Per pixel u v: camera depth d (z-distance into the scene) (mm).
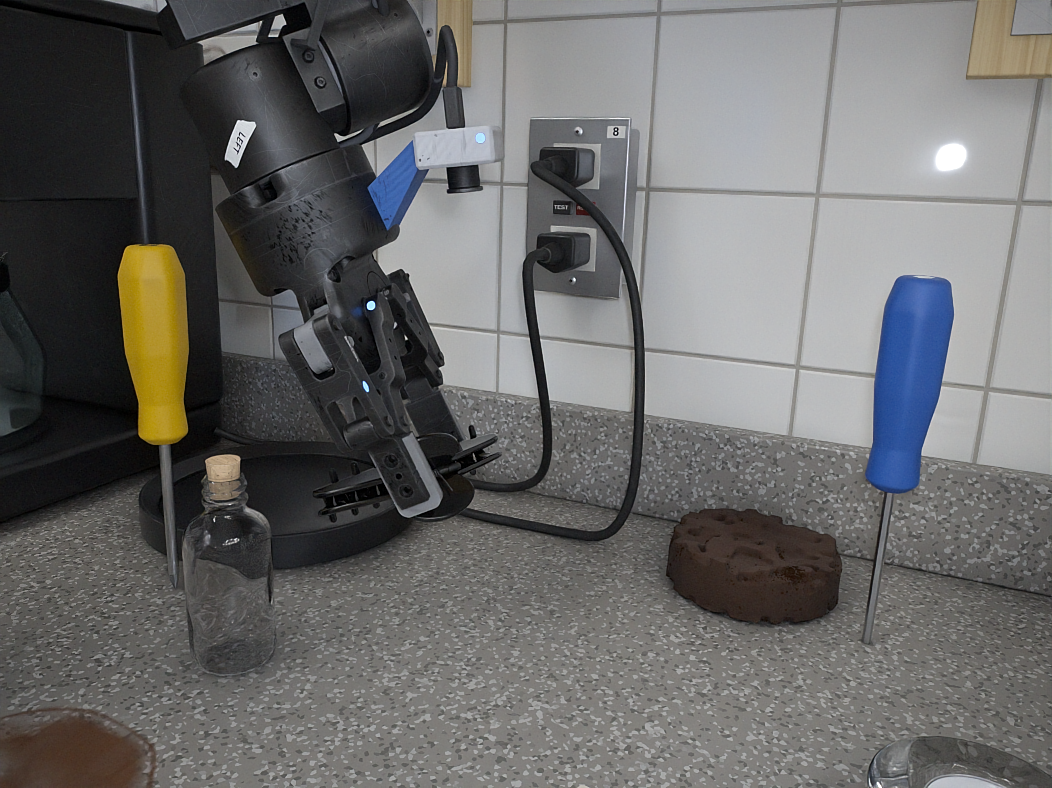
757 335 564
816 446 536
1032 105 473
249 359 725
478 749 351
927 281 383
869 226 521
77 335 663
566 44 577
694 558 468
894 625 460
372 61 389
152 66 598
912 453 404
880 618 466
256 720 365
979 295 504
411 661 412
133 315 427
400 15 394
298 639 429
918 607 480
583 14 568
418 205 653
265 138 372
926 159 500
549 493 625
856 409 547
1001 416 513
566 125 549
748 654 427
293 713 371
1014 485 491
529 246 579
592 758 348
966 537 509
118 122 579
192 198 646
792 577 448
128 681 390
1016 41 455
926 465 510
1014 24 452
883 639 445
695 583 469
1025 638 450
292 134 376
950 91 488
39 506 565
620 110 571
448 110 375
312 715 370
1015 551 499
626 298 598
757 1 521
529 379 644
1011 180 485
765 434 556
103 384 662
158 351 432
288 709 373
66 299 659
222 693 383
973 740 366
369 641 429
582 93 580
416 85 408
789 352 558
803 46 515
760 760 350
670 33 546
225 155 378
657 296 588
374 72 391
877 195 517
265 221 372
